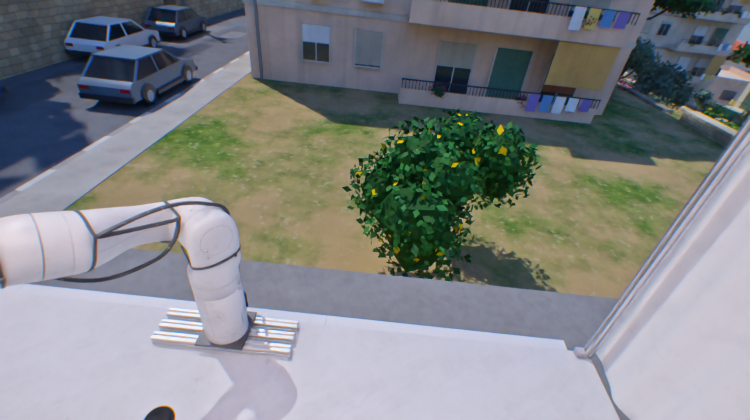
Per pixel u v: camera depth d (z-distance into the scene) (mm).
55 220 481
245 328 814
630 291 754
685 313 655
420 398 763
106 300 885
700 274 642
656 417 712
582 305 2175
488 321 2000
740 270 566
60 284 1906
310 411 719
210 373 760
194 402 710
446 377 808
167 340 792
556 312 2107
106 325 827
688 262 670
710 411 592
